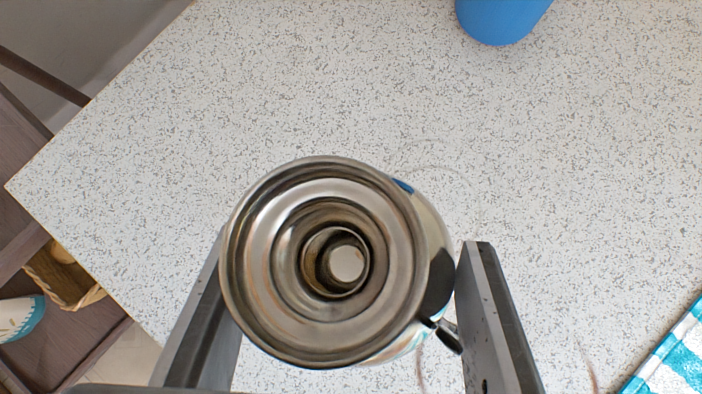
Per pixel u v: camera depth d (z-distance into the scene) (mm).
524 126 373
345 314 109
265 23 387
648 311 355
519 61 380
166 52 385
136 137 376
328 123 376
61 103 1123
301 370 353
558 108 375
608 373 350
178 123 377
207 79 382
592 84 377
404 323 96
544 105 375
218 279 118
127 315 1131
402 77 380
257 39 385
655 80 377
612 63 379
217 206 369
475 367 119
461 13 366
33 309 1096
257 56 383
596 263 360
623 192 366
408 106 377
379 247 111
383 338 97
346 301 112
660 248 360
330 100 378
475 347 120
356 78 380
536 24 384
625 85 376
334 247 129
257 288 110
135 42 1169
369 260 115
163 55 385
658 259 359
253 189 105
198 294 114
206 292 114
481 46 382
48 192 372
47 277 1064
